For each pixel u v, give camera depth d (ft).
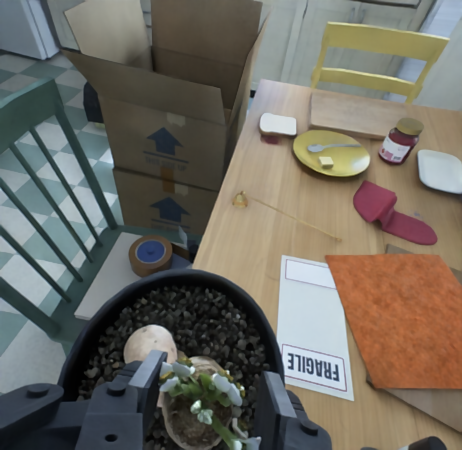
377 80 4.183
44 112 2.445
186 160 3.934
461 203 2.729
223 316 0.690
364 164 2.888
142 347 0.569
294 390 1.645
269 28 7.287
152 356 0.429
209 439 0.413
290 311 1.915
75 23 3.226
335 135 3.169
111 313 0.670
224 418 0.423
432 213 2.617
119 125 3.806
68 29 8.341
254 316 0.653
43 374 3.826
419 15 6.646
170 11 4.290
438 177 2.904
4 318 4.203
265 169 2.798
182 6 4.230
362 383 1.705
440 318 1.978
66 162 6.223
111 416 0.252
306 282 2.057
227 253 2.151
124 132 3.860
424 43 3.859
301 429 0.319
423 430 1.610
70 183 5.862
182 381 0.413
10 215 5.267
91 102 6.681
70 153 6.408
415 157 3.120
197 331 0.654
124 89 3.287
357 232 2.400
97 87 3.422
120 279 2.958
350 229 2.413
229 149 3.983
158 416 0.585
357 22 6.883
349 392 1.667
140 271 2.886
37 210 5.381
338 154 3.021
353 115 3.443
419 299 2.047
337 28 3.922
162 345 0.574
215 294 0.691
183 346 0.640
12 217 5.244
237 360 0.623
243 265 2.100
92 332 0.648
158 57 4.652
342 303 1.980
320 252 2.238
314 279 2.078
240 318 0.684
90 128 7.021
